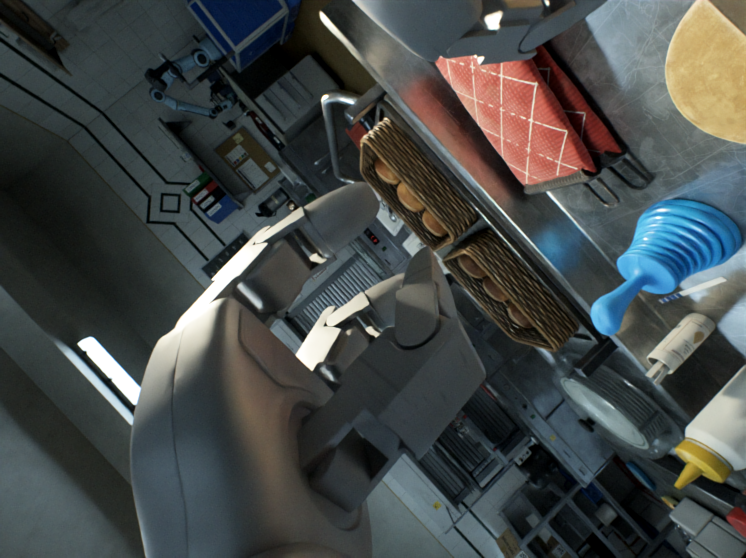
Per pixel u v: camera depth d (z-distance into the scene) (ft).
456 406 0.327
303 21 9.053
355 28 1.784
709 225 1.176
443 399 0.313
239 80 11.482
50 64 8.785
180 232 11.495
